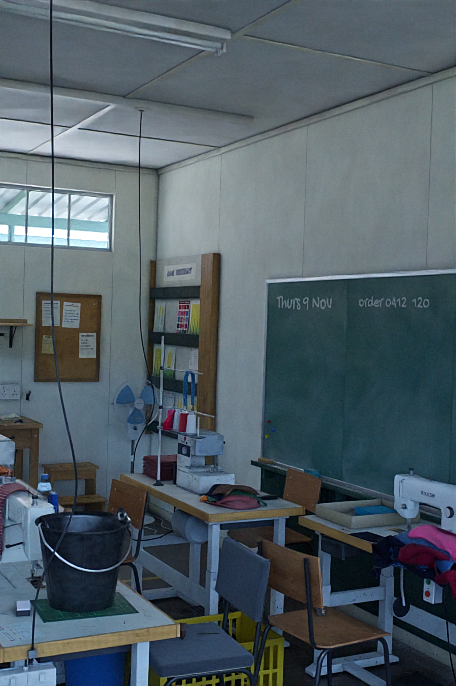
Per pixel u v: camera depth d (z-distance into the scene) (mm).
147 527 7155
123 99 5334
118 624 2715
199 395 6900
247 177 6423
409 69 4566
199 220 7110
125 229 7729
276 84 4953
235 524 4567
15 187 7329
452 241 4511
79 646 2588
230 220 6642
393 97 4954
